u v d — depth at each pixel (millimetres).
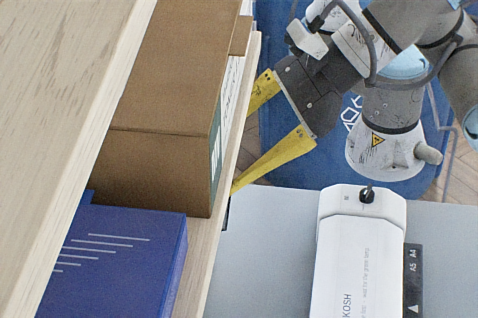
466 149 2940
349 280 1243
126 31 390
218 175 783
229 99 814
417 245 1348
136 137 713
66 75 365
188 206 753
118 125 709
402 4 995
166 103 728
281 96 2534
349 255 1276
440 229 1422
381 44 1006
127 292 653
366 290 1230
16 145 334
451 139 2977
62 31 388
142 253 680
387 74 1393
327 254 1285
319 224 1359
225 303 1316
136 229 698
